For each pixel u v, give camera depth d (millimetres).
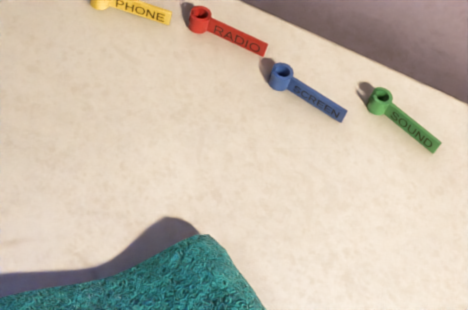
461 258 366
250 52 405
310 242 354
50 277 322
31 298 300
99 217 341
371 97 396
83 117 365
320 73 407
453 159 395
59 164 350
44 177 345
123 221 342
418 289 353
